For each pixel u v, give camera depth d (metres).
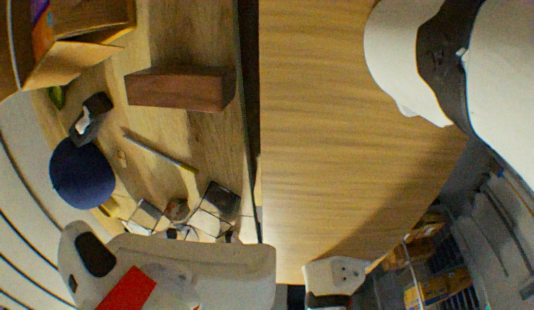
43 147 0.289
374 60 0.166
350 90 0.205
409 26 0.098
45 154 0.298
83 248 0.064
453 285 0.706
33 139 0.248
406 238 1.333
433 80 0.089
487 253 0.904
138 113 0.297
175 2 0.185
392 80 0.158
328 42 0.177
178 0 0.183
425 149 0.232
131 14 0.183
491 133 0.052
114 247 0.140
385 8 0.126
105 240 0.530
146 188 0.424
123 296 0.058
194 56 0.233
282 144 0.261
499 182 0.960
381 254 0.432
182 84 0.188
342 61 0.187
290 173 0.290
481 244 1.056
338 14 0.156
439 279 0.809
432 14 0.071
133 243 0.157
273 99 0.225
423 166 0.250
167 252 0.154
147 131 0.318
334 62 0.189
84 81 0.260
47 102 0.277
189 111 0.286
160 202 0.449
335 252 0.429
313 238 0.394
